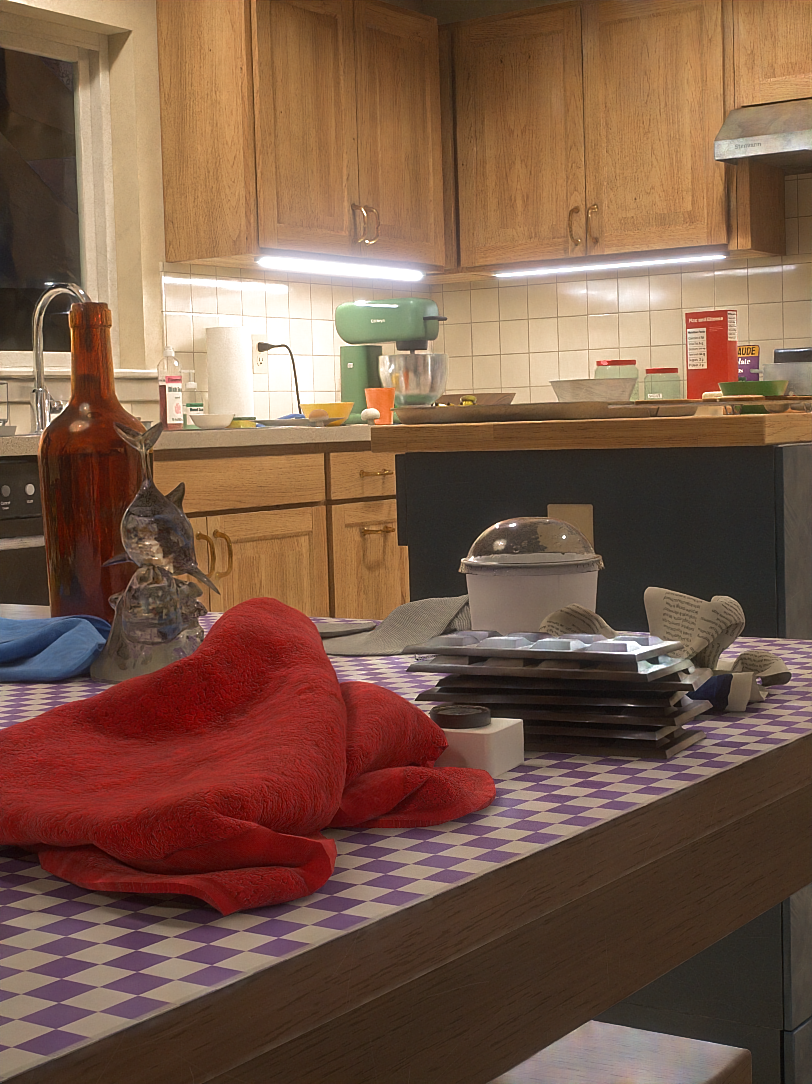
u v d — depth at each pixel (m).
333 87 4.835
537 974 0.757
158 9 4.709
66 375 4.421
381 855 0.672
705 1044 1.298
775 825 0.971
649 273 5.366
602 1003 0.806
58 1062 0.468
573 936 0.783
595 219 5.098
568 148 5.132
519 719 0.843
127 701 0.737
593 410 2.468
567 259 5.182
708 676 0.894
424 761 0.779
